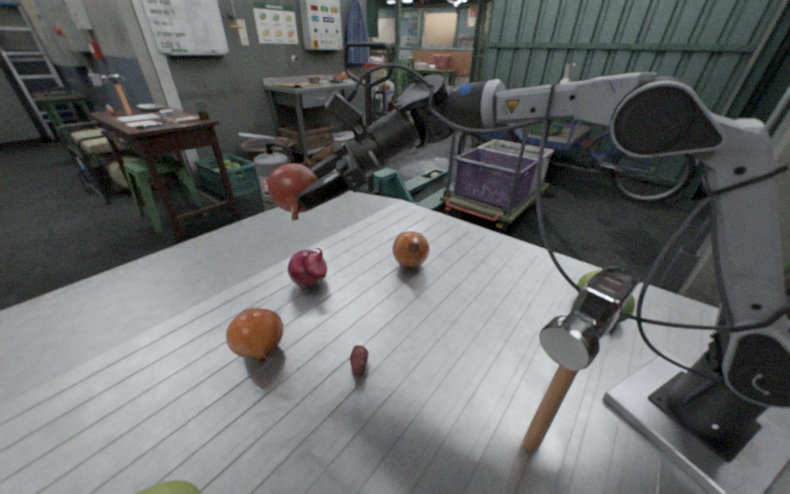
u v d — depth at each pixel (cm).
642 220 264.3
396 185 240.8
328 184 42.5
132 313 58.0
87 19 275.5
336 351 49.9
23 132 411.5
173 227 221.5
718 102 283.8
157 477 35.0
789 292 56.8
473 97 37.4
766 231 27.5
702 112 25.4
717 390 35.1
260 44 310.9
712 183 28.4
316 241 78.2
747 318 31.0
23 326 57.9
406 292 62.2
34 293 176.2
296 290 62.2
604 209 281.4
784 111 262.3
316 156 254.2
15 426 39.5
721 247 30.0
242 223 95.4
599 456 37.6
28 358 49.7
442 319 56.1
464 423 40.6
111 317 57.6
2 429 39.2
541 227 30.6
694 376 37.6
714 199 28.1
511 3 348.0
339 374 46.4
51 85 445.3
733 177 27.3
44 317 59.9
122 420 40.3
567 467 36.4
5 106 393.1
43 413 40.9
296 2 323.8
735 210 28.1
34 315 60.9
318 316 56.3
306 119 381.0
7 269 194.2
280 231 86.5
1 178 320.6
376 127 42.2
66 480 34.7
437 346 51.0
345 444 38.2
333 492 34.2
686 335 53.8
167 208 212.3
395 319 56.0
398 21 522.7
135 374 45.9
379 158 43.0
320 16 336.2
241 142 329.9
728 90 277.1
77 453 37.0
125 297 63.4
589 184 333.2
